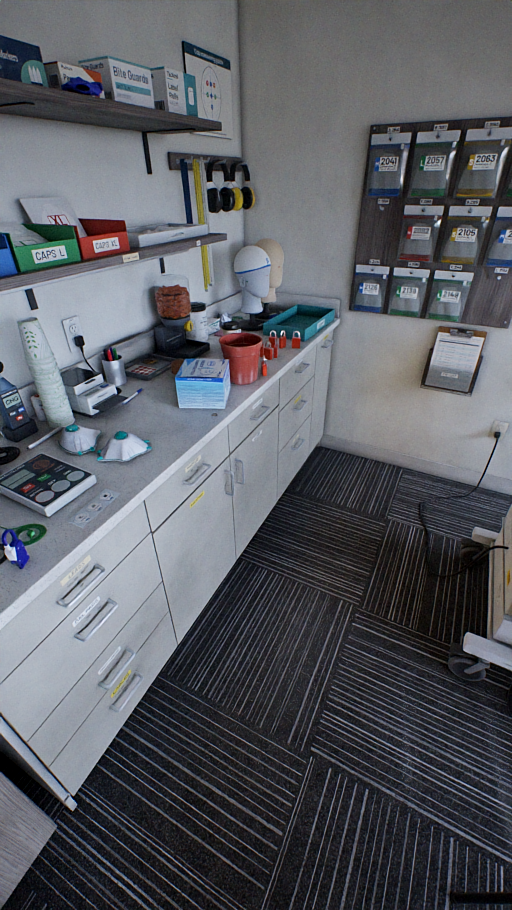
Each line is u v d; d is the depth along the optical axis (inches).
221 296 87.31
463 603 68.69
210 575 62.99
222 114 71.98
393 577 73.29
